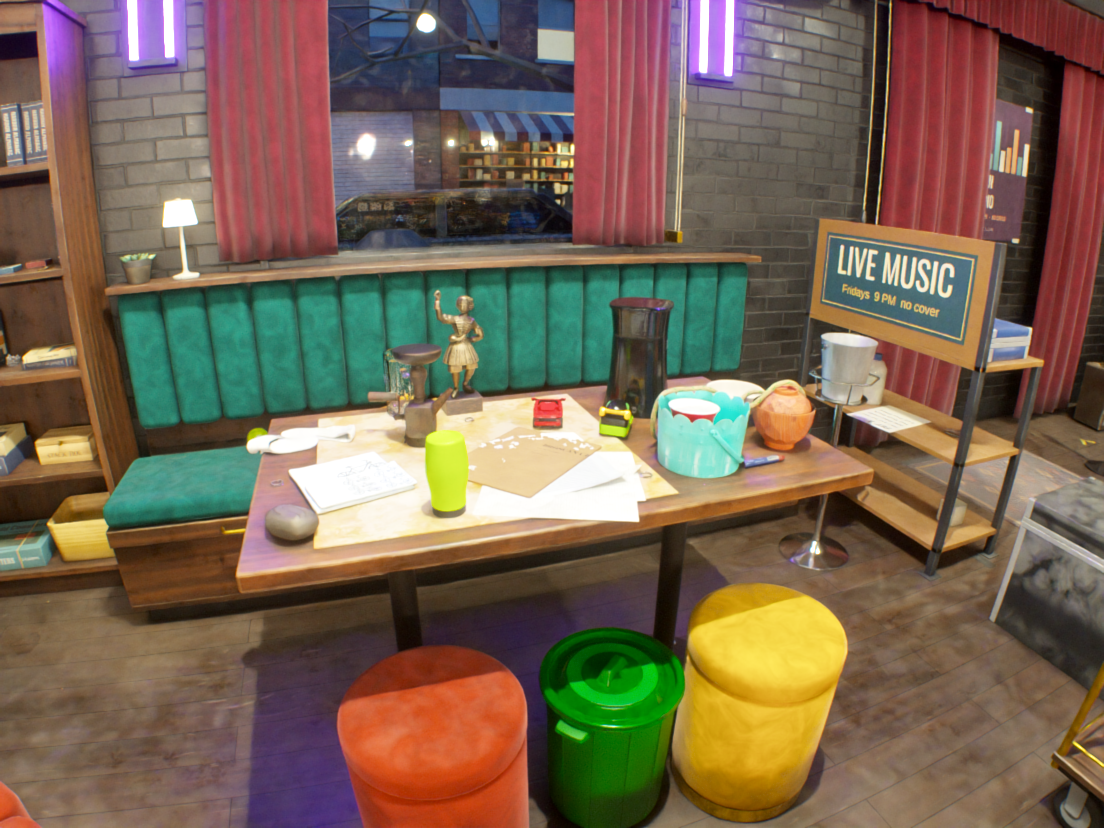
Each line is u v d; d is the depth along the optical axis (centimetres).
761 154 261.1
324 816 125.8
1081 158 309.5
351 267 209.4
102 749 134.6
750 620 126.0
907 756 139.2
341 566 92.8
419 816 93.7
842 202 282.9
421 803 92.5
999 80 291.8
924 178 275.9
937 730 146.0
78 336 170.7
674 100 240.9
